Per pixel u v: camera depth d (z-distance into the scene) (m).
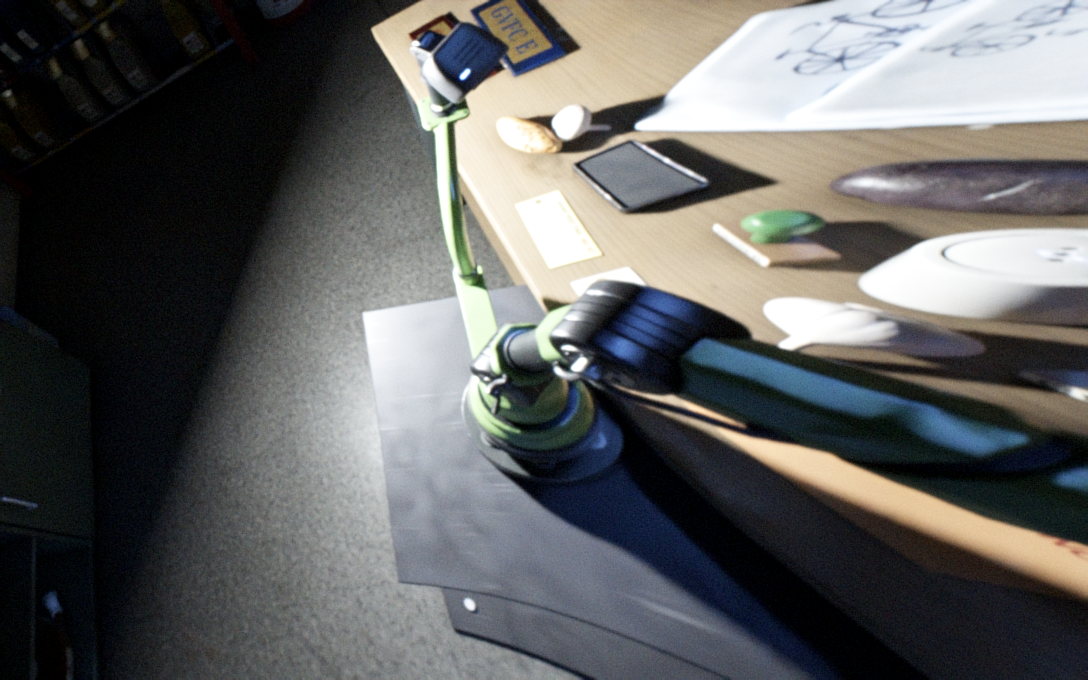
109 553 1.925
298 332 1.918
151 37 3.058
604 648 1.223
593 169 0.878
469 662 1.299
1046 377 0.669
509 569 0.779
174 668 1.625
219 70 2.857
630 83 0.927
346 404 1.713
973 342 0.667
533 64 1.019
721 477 0.689
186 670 1.604
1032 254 0.660
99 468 2.117
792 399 0.366
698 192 0.815
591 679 1.228
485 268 1.666
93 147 3.182
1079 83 0.761
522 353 0.552
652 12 0.971
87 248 2.781
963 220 0.738
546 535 0.775
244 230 2.264
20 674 1.488
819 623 0.698
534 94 1.003
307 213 2.130
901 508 0.661
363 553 1.495
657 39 0.945
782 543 0.666
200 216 2.442
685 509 0.741
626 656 1.213
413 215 1.882
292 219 2.156
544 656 1.247
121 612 1.797
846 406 0.362
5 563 1.691
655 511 0.747
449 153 0.776
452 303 0.987
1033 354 0.688
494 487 0.825
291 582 1.560
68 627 1.771
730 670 0.701
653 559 0.734
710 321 0.386
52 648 1.719
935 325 0.679
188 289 2.283
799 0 0.896
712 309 0.387
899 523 0.658
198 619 1.653
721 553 0.723
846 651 0.692
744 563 0.718
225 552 1.706
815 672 0.691
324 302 1.916
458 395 0.912
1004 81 0.776
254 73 2.691
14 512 1.639
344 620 1.446
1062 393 0.676
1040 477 0.350
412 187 1.933
